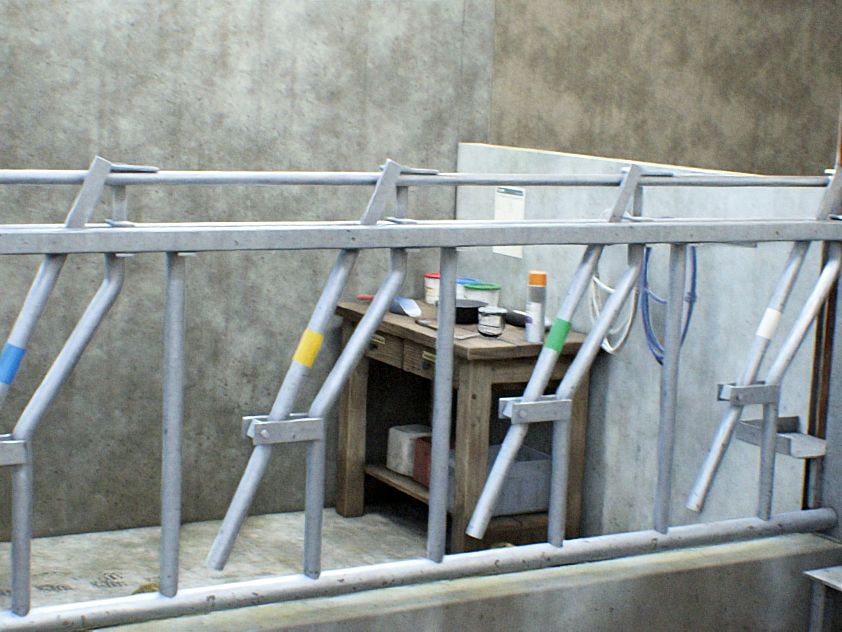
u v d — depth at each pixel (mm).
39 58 5790
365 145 6481
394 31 6468
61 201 5907
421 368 5919
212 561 3719
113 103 5948
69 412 6042
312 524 3829
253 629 3738
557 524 4182
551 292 6130
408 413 6767
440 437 3968
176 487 3640
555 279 6104
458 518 5721
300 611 3865
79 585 5540
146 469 6228
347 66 6390
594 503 5935
